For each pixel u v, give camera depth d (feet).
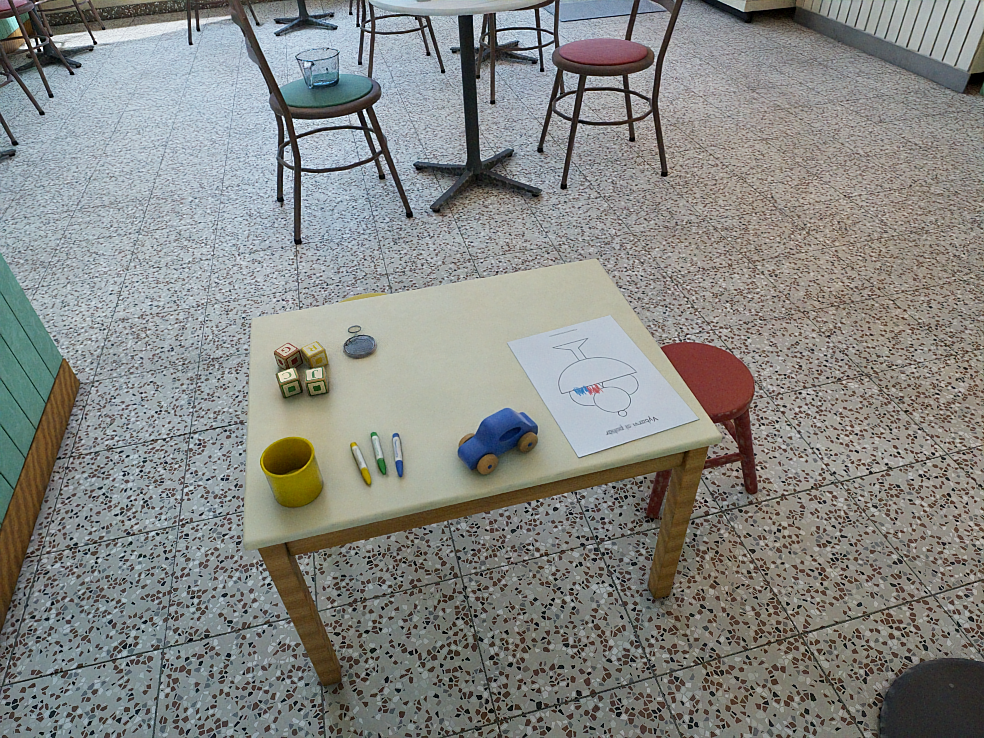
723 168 9.176
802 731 3.714
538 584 4.483
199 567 4.681
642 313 6.729
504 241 7.906
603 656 4.091
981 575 4.389
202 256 7.925
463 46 7.940
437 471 3.229
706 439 3.322
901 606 4.251
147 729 3.857
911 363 6.005
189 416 5.849
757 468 5.161
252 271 7.623
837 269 7.195
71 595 4.545
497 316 4.160
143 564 4.715
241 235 8.272
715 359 4.775
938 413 5.524
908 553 4.540
